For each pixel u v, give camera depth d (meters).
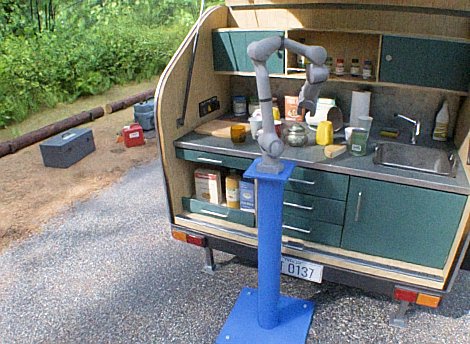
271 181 1.284
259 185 1.322
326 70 1.186
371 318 1.713
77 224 2.643
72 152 3.785
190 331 1.692
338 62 1.844
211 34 1.891
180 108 1.756
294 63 1.902
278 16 1.877
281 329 1.673
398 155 1.635
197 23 1.779
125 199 3.018
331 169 1.419
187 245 2.384
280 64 1.792
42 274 2.074
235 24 2.012
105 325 1.712
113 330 1.683
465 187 1.193
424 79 1.495
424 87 1.507
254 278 2.060
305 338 1.611
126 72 7.483
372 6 1.646
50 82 6.284
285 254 1.627
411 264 1.449
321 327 1.687
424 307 1.742
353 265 1.486
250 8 1.945
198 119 1.937
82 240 2.441
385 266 1.436
